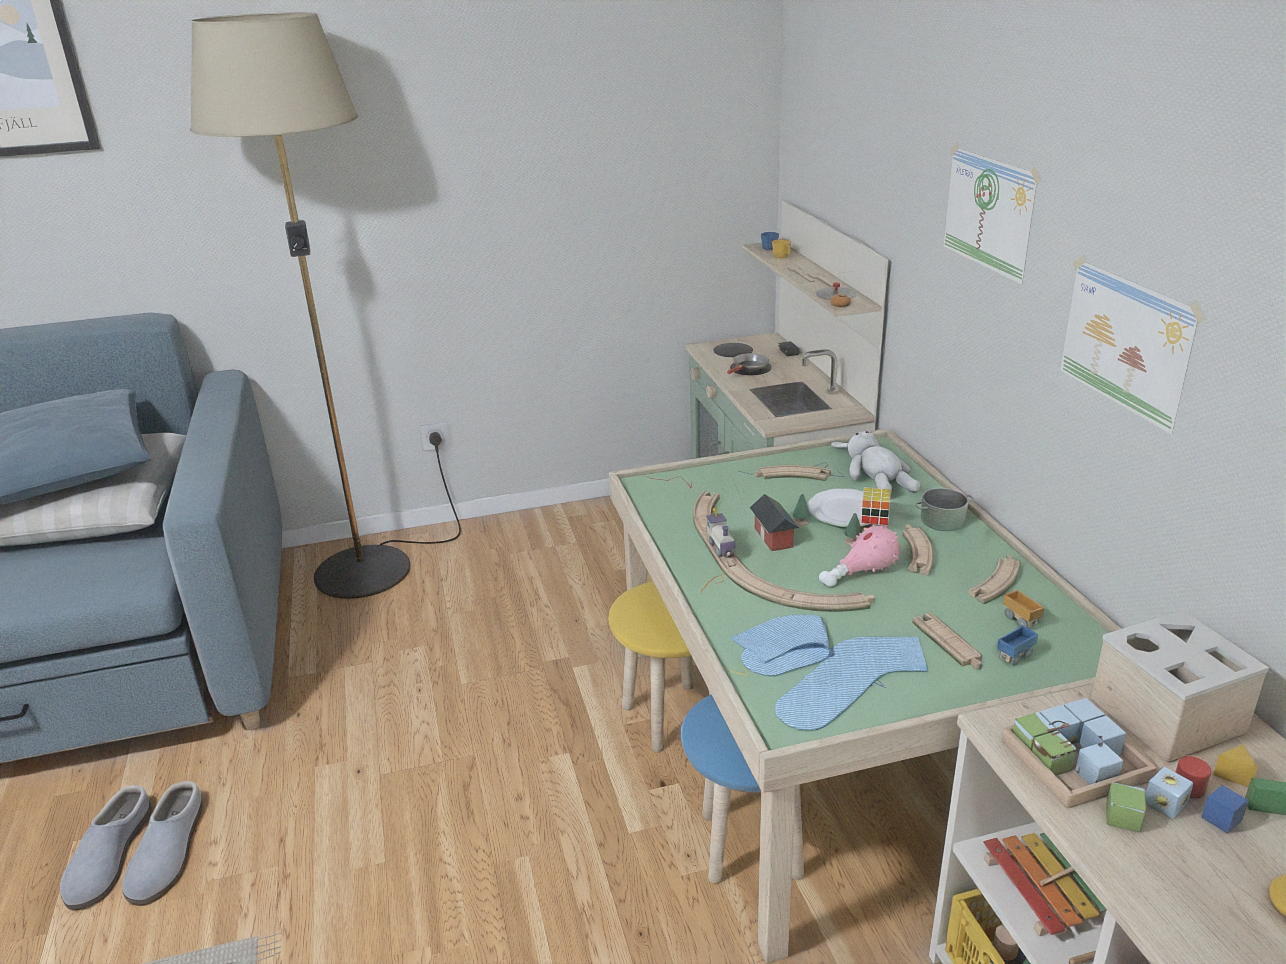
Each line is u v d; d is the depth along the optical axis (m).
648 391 3.300
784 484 2.400
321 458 3.106
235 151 2.671
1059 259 1.886
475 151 2.830
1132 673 1.522
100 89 2.529
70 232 2.652
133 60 2.521
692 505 2.327
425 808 2.216
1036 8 1.840
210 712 2.407
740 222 3.129
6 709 2.220
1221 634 1.642
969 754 1.617
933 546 2.141
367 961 1.888
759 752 1.608
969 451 2.290
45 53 2.462
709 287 3.197
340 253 2.855
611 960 1.874
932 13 2.163
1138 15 1.609
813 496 2.313
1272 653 1.547
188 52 2.544
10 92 2.479
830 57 2.647
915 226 2.366
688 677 2.509
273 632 2.559
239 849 2.133
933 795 2.201
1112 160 1.714
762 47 2.913
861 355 2.695
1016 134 1.952
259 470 2.742
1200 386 1.604
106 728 2.305
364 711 2.502
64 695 2.242
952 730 1.680
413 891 2.024
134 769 2.351
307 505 3.161
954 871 1.741
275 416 3.010
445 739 2.405
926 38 2.200
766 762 1.597
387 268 2.907
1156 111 1.604
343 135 2.723
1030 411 2.046
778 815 1.690
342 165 2.755
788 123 2.966
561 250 3.019
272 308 2.872
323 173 2.751
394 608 2.884
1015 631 1.806
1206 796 1.433
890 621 1.916
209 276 2.790
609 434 3.332
